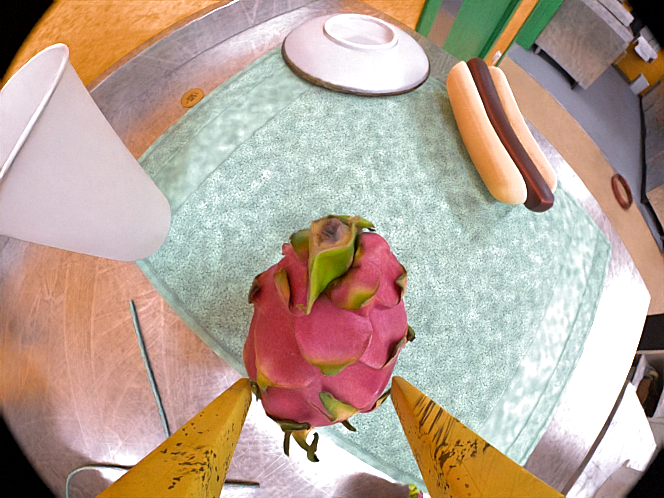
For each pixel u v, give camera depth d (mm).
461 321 176
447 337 173
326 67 201
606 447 239
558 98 1628
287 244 111
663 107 1406
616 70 2285
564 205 214
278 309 91
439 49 256
